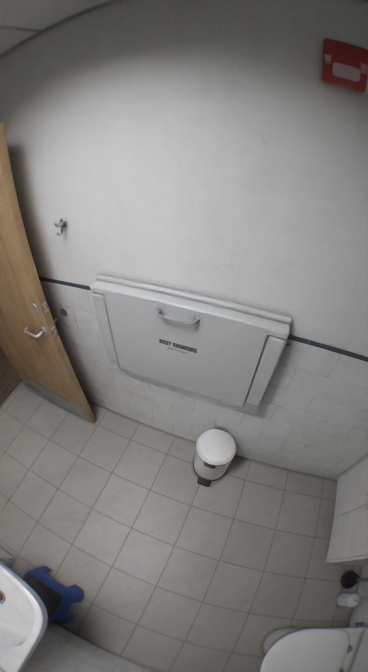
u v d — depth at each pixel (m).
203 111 0.555
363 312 0.780
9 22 0.247
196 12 0.316
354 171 0.515
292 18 0.260
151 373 1.337
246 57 0.398
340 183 0.557
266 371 1.028
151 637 0.864
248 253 0.824
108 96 0.580
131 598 1.060
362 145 0.455
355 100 0.376
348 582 0.978
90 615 0.938
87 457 1.772
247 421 1.462
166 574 1.193
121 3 0.307
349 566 1.101
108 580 1.136
